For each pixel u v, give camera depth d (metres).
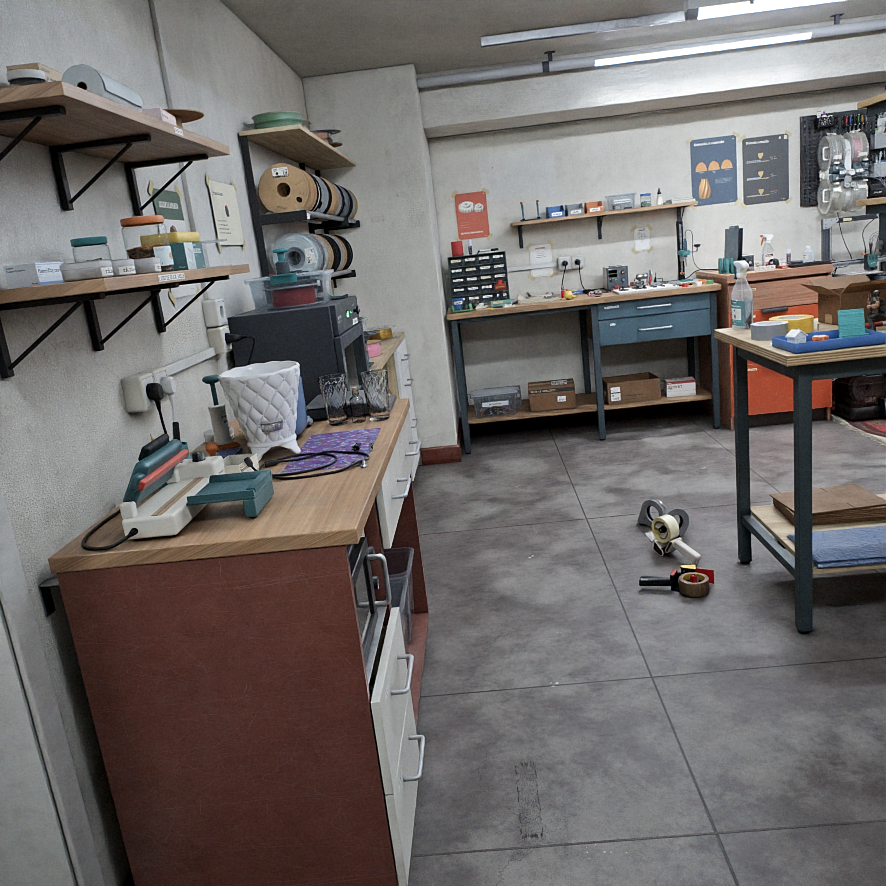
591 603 2.874
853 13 4.434
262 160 3.386
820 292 2.741
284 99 3.940
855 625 2.520
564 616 2.800
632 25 3.967
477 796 1.943
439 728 2.235
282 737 1.496
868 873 1.592
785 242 5.326
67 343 1.642
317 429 2.233
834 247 5.325
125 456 1.848
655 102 4.810
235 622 1.440
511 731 2.183
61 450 1.577
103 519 1.613
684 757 1.997
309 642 1.446
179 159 1.997
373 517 1.786
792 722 2.083
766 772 1.910
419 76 4.686
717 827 1.757
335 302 2.761
